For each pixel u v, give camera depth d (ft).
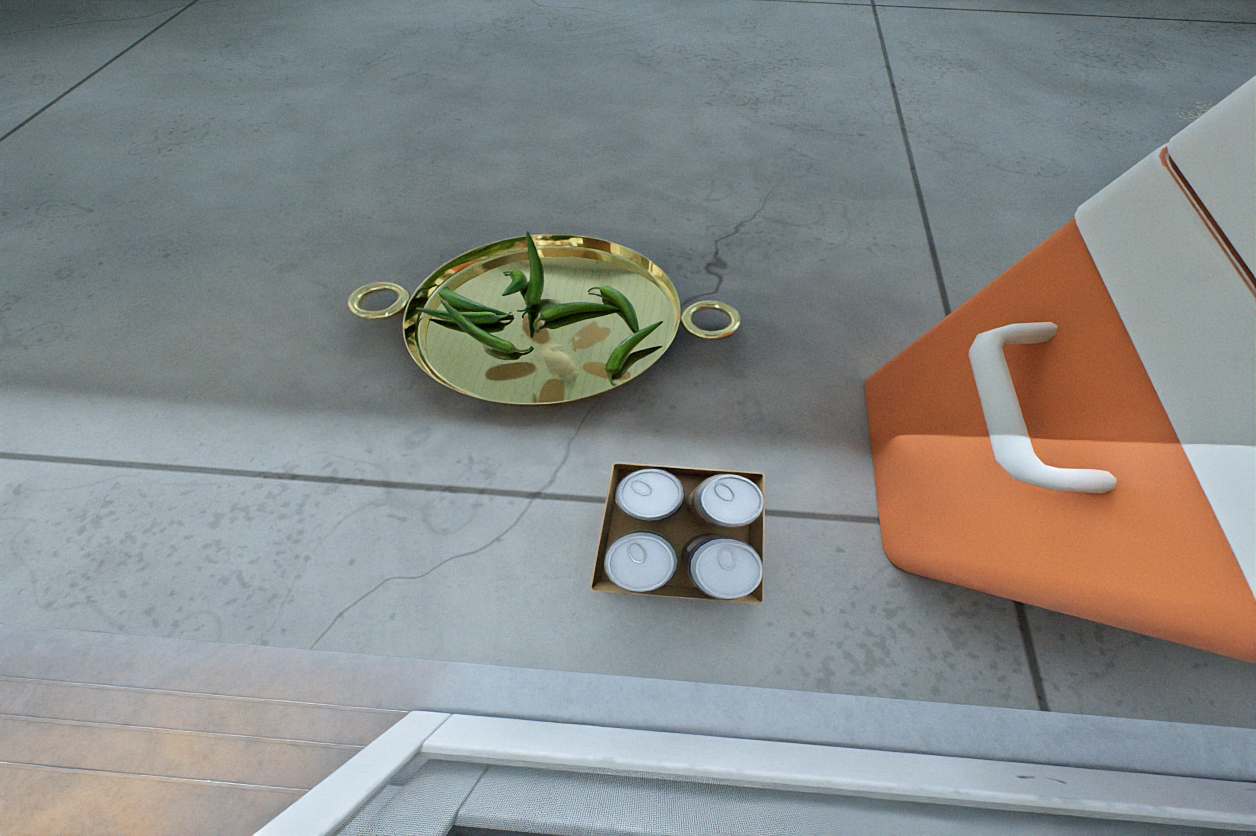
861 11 3.171
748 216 2.119
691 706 1.181
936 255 2.010
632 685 1.206
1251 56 2.929
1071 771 1.087
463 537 1.391
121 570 1.332
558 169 2.271
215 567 1.339
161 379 1.649
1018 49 2.934
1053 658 1.252
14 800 1.069
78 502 1.427
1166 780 1.078
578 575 1.341
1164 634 0.616
